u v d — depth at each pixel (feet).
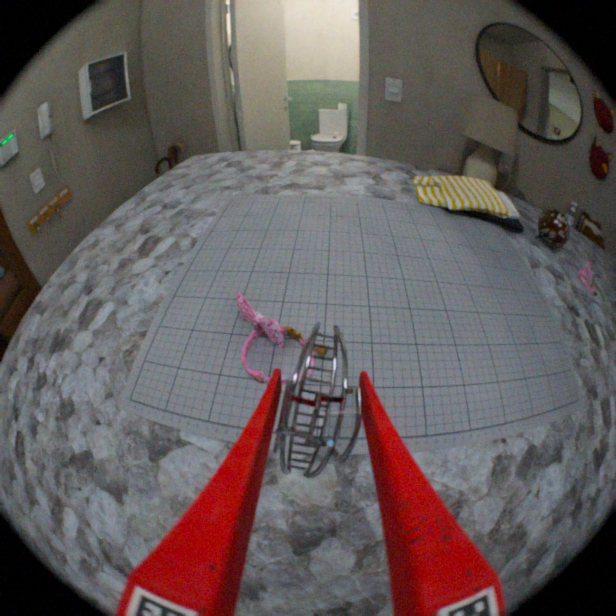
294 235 1.287
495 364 0.770
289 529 0.491
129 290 1.092
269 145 5.274
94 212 3.373
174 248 1.292
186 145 4.110
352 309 0.966
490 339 0.843
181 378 0.787
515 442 0.568
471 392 0.714
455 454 0.595
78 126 2.128
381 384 0.766
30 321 0.966
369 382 0.397
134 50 2.041
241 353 0.854
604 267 1.251
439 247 1.221
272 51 3.645
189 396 0.746
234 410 0.721
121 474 0.541
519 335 0.841
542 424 0.570
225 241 1.281
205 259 1.192
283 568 0.401
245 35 2.631
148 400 0.725
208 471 0.598
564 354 0.739
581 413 0.531
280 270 1.116
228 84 3.226
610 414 0.426
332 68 7.199
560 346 0.771
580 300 0.963
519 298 0.978
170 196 1.805
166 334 0.906
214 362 0.830
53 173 2.108
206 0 1.386
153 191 1.959
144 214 1.642
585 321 0.851
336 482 0.584
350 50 6.287
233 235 1.313
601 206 1.796
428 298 0.992
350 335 0.891
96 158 2.914
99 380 0.766
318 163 2.066
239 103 3.684
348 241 1.245
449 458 0.590
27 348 0.825
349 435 0.666
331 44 6.226
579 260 1.264
